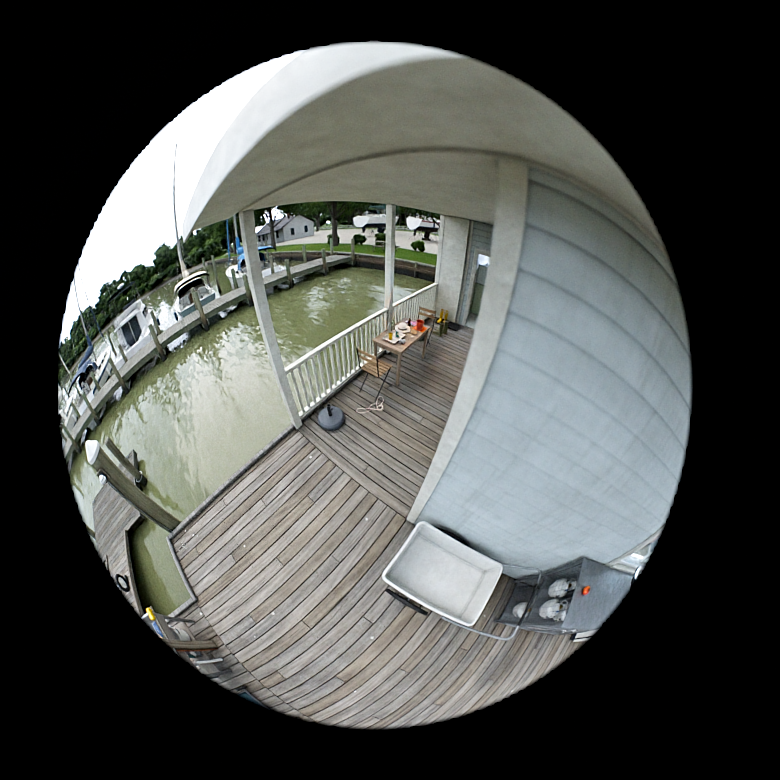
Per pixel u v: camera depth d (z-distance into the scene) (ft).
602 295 1.111
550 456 2.417
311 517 7.346
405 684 2.193
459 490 4.317
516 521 3.527
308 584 5.348
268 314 6.806
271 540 6.417
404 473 8.882
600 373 1.462
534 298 1.753
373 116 0.810
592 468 1.851
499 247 1.702
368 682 2.335
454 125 0.788
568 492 2.335
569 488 2.307
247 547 5.981
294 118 0.493
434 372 13.883
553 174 0.805
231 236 98.895
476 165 1.516
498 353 2.405
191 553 4.913
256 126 0.530
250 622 3.599
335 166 2.177
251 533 6.463
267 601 4.510
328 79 0.233
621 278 0.831
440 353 15.516
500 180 1.240
